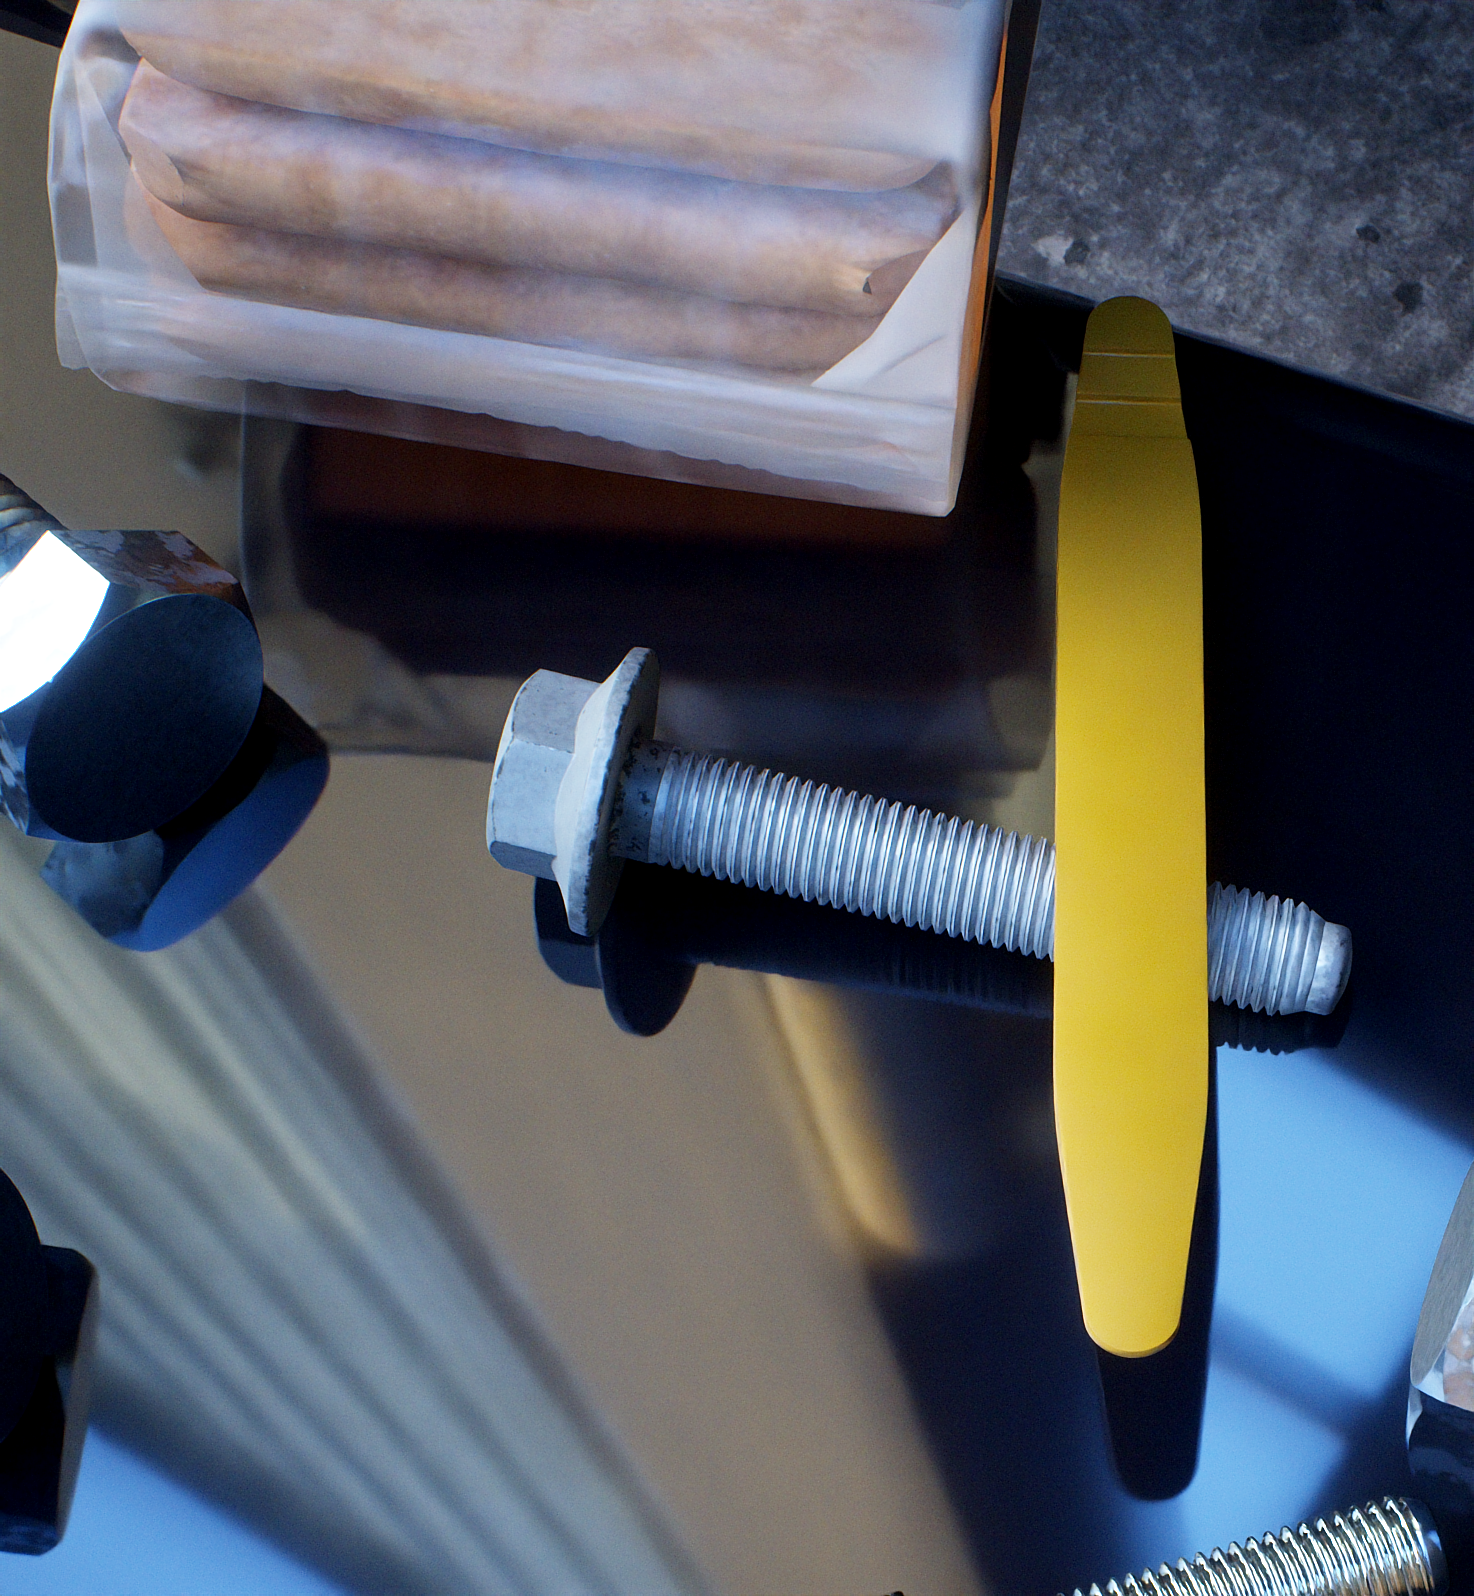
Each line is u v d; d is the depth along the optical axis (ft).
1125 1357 1.406
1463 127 2.295
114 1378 1.412
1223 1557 1.348
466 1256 1.420
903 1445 1.399
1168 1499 1.392
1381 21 2.313
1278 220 2.282
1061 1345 1.407
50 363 1.512
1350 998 1.438
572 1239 1.421
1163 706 1.423
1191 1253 1.415
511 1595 1.389
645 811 1.395
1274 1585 1.341
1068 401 1.500
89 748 1.401
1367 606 1.476
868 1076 1.434
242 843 1.462
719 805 1.398
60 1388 1.411
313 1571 1.392
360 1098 1.436
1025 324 1.511
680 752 1.405
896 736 1.467
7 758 1.388
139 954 1.452
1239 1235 1.416
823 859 1.398
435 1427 1.404
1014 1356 1.406
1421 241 2.277
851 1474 1.397
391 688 1.476
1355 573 1.480
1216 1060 1.433
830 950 1.447
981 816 1.459
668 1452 1.400
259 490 1.498
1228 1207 1.419
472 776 1.467
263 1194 1.428
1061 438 1.496
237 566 1.490
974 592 1.481
